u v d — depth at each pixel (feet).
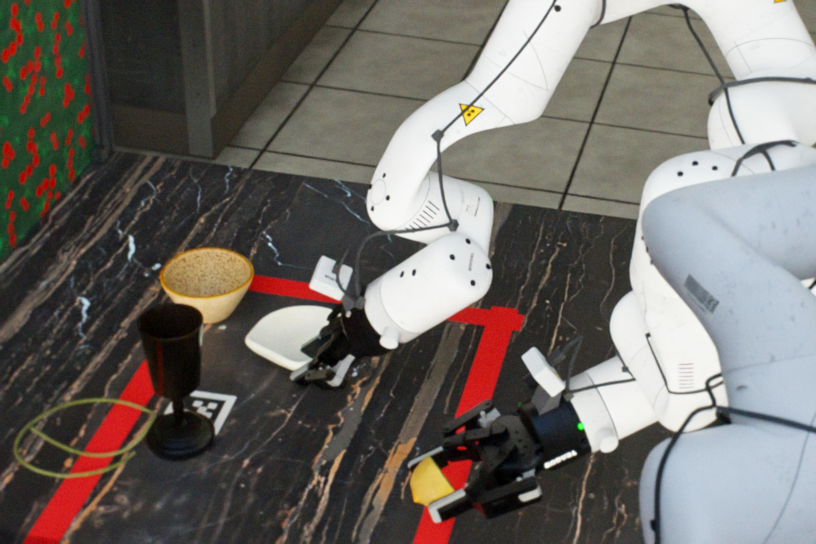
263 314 6.097
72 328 5.959
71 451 5.320
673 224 3.495
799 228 3.568
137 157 7.154
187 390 5.203
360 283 6.319
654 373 4.632
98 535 4.978
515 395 5.713
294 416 5.550
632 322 4.707
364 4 15.746
